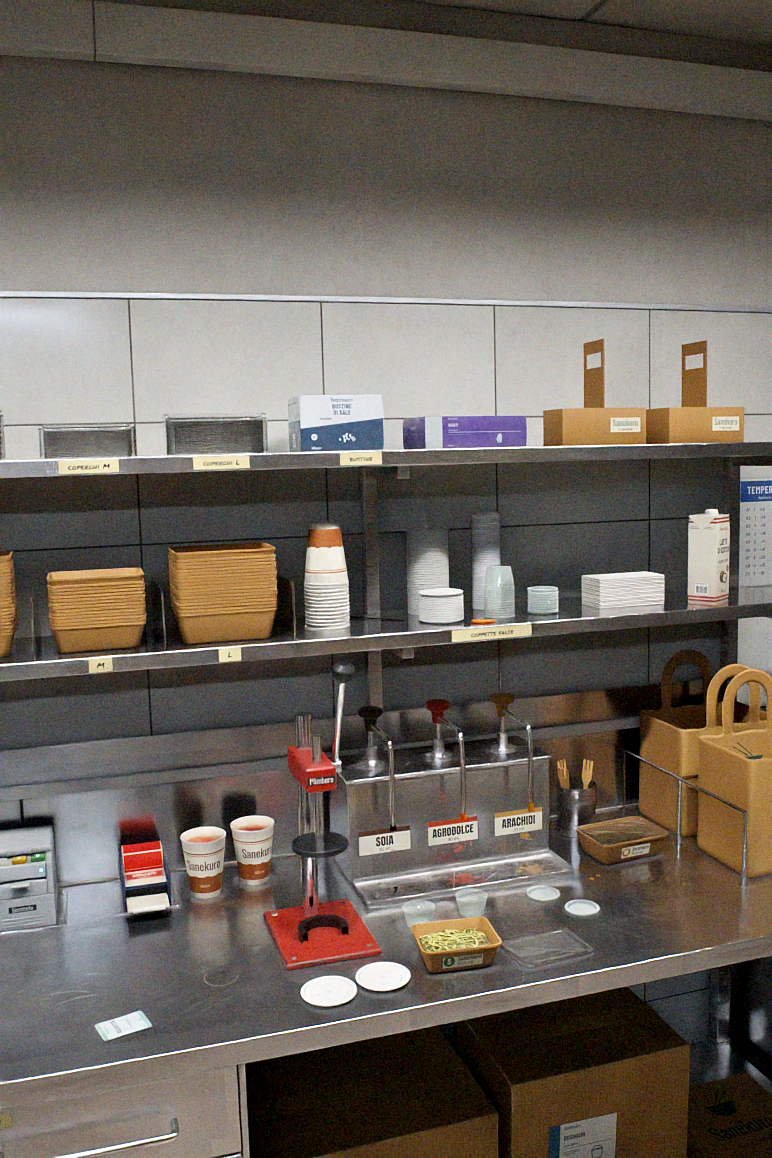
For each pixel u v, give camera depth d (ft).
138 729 6.934
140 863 6.569
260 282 6.872
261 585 6.140
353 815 6.661
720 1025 8.454
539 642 7.778
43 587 6.648
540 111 7.340
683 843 7.241
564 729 7.772
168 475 6.814
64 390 6.558
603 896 6.432
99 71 6.422
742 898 6.331
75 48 6.217
